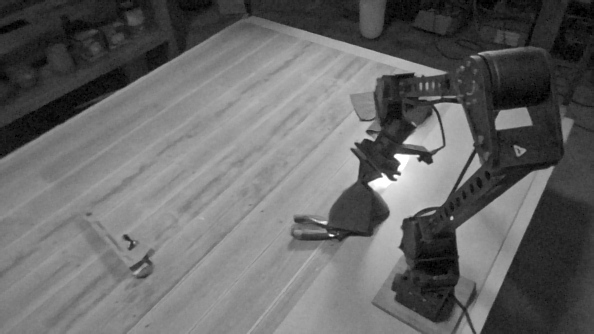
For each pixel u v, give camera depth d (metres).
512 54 0.475
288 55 1.648
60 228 1.085
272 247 1.016
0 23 2.056
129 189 1.173
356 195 0.990
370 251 0.997
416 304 0.850
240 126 1.349
